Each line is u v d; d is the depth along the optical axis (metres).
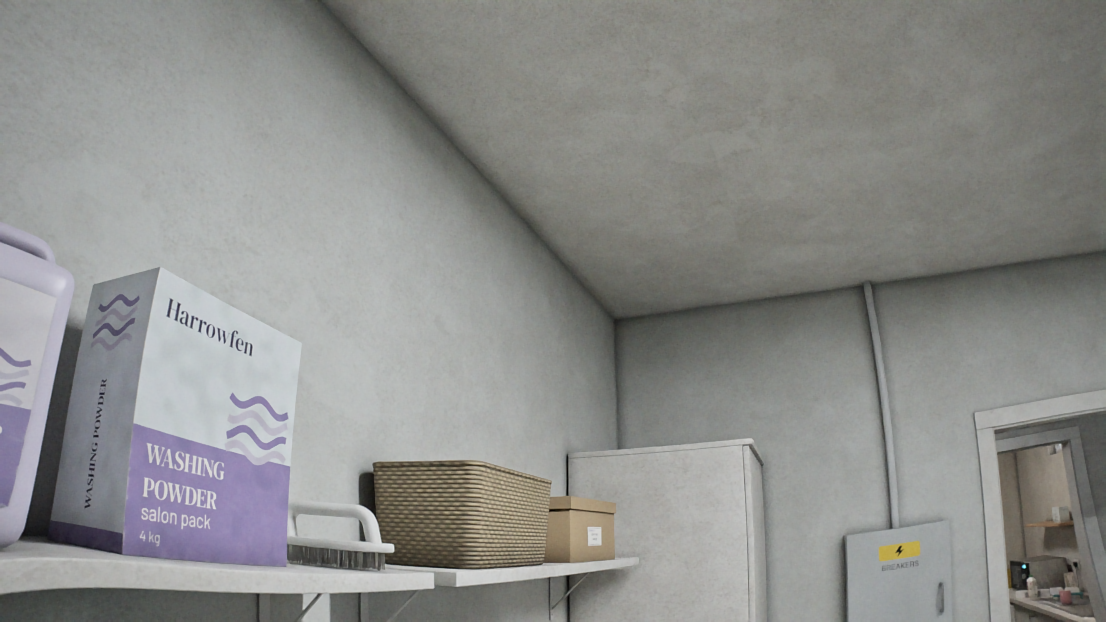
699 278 2.351
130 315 0.517
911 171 1.625
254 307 0.872
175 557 0.489
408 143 1.345
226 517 0.569
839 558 2.112
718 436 2.440
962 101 1.309
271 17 0.937
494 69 1.299
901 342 2.287
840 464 2.230
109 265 0.630
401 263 1.270
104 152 0.626
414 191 1.349
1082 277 2.049
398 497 1.007
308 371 0.968
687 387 2.551
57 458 0.529
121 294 0.532
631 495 1.877
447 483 0.986
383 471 1.029
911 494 2.088
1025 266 2.164
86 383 0.510
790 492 2.266
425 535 0.974
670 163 1.644
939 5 1.035
